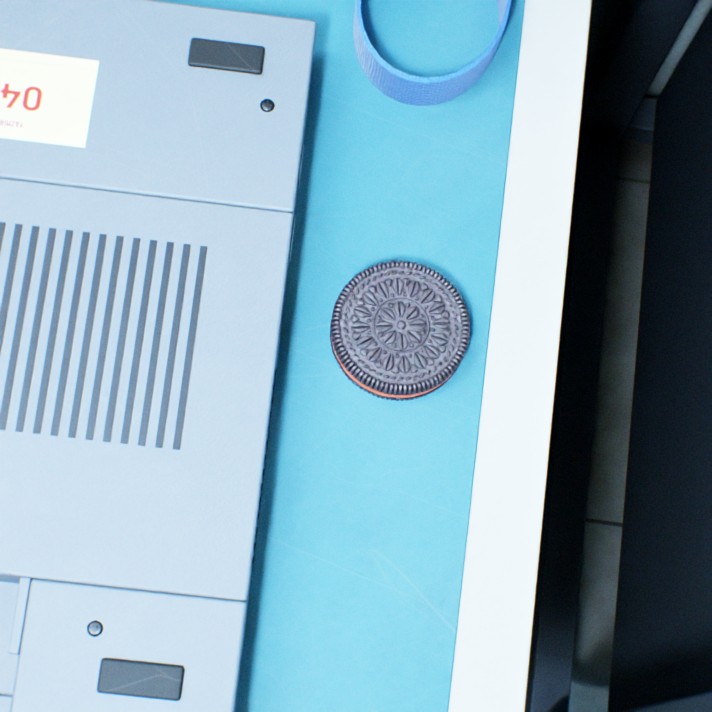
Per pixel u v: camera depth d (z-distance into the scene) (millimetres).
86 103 490
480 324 512
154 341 470
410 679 479
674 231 1093
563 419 1236
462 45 539
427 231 519
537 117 536
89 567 450
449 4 543
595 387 1245
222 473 461
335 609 483
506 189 528
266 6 537
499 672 483
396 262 502
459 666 483
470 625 486
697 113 1074
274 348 473
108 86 492
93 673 442
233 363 470
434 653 481
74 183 483
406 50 537
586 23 548
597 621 1345
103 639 445
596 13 1283
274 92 496
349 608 483
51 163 484
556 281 520
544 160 532
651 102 1318
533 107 537
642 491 1078
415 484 495
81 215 480
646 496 1064
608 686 1330
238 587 452
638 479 1096
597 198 1290
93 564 451
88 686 441
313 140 525
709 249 986
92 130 488
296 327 507
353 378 497
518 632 487
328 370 503
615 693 1073
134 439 462
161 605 449
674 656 931
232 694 444
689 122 1095
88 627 445
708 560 887
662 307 1097
